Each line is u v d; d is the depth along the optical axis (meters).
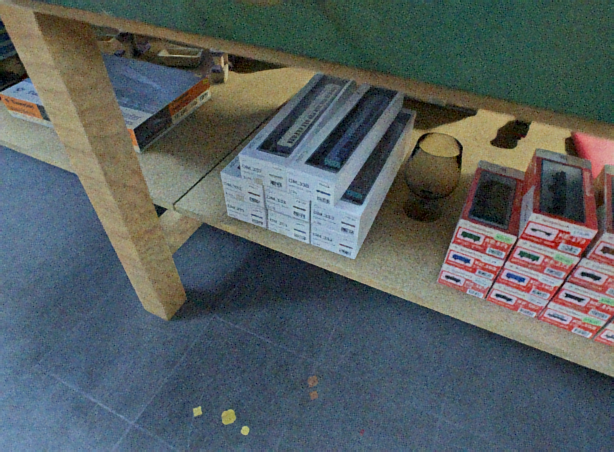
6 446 0.605
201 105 0.978
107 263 0.869
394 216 0.711
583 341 0.541
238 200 0.662
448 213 0.720
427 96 0.225
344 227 0.599
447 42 0.189
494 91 0.194
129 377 0.690
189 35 0.269
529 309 0.558
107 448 0.608
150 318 0.775
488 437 0.633
